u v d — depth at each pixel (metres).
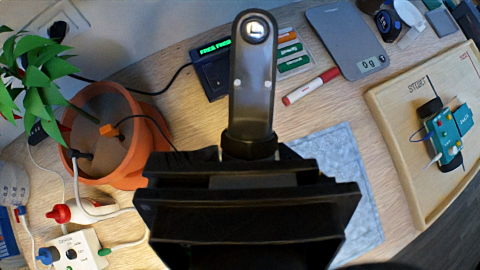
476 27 0.451
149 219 0.110
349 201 0.098
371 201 0.393
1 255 0.350
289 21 0.483
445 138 0.340
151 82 0.455
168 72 0.459
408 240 0.374
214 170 0.113
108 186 0.411
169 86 0.449
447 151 0.334
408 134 0.415
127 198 0.406
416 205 0.363
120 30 0.365
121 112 0.327
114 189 0.410
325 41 0.451
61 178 0.411
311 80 0.451
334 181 0.132
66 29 0.286
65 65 0.181
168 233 0.090
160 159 0.121
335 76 0.439
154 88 0.452
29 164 0.420
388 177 0.406
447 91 0.437
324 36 0.454
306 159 0.114
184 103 0.444
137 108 0.305
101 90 0.327
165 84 0.453
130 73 0.461
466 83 0.443
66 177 0.414
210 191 0.103
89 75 0.428
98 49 0.377
